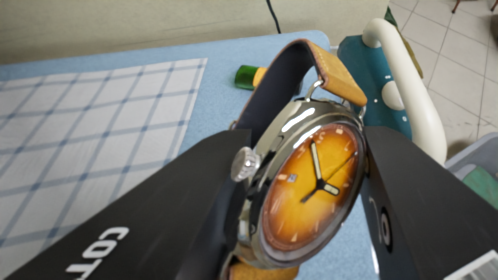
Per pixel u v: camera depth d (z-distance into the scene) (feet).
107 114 0.960
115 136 0.902
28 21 1.061
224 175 0.191
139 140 0.899
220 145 0.230
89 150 0.861
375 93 0.964
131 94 1.031
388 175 0.201
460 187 0.192
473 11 6.115
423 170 0.210
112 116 0.956
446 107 3.986
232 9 1.287
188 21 1.277
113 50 1.305
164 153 0.873
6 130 0.885
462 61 4.791
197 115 0.991
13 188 0.764
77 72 1.089
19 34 1.098
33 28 1.092
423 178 0.200
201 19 1.288
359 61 1.086
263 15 1.376
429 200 0.177
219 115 0.999
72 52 1.248
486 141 2.877
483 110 4.005
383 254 0.182
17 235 0.687
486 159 3.211
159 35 1.302
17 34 1.095
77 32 1.164
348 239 0.745
